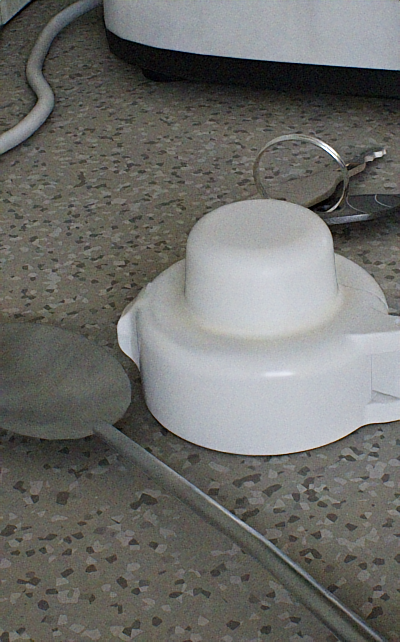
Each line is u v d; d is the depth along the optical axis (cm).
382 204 40.7
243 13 47.8
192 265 31.6
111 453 31.9
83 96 50.5
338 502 30.0
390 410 32.2
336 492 30.3
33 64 51.9
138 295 33.4
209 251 31.2
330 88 48.1
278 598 27.5
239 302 31.0
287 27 47.5
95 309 37.5
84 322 36.9
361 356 31.2
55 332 35.3
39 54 52.9
